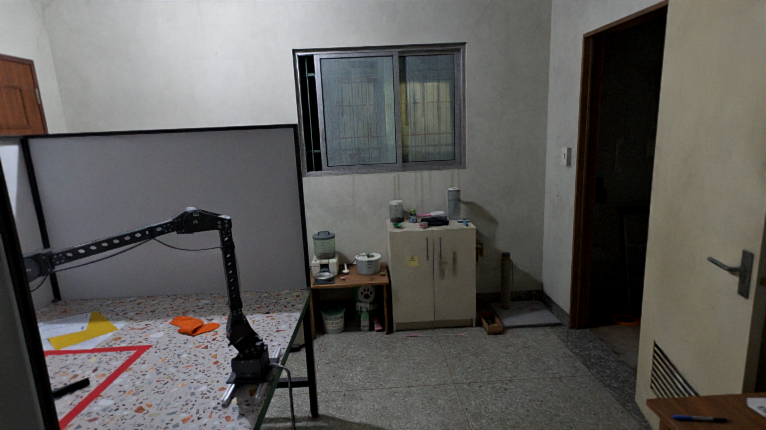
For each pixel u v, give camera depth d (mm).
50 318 2011
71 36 3104
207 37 3142
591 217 2991
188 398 1353
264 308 2003
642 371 2223
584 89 2814
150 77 3180
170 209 2140
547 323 3211
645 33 3268
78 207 2136
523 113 3348
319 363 2853
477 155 3398
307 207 3424
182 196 2128
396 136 3397
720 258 1528
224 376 1464
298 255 2193
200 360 1574
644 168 3477
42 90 3010
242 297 2148
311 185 3390
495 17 3199
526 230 3540
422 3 3157
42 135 2045
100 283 2216
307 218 3442
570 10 2926
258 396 1311
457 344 3014
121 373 1515
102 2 3068
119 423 1254
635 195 3519
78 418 1287
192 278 2214
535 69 3286
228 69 3192
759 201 1324
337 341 3133
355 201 3431
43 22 3061
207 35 3139
